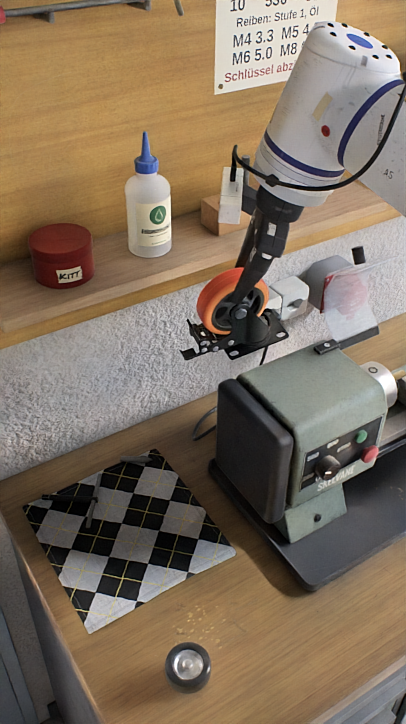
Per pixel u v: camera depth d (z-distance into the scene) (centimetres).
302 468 96.1
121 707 88.4
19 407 111.4
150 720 87.2
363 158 66.7
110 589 101.4
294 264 128.7
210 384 134.8
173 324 120.1
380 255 141.8
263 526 110.3
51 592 101.0
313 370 101.7
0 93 80.4
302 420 93.6
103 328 111.9
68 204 93.4
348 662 93.4
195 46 90.7
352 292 127.4
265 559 105.9
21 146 85.3
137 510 112.7
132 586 101.8
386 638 96.1
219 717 87.6
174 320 119.7
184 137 97.5
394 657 94.0
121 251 96.1
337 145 68.5
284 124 71.6
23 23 77.6
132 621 97.6
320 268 129.7
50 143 87.1
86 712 111.6
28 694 159.4
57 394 114.4
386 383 105.8
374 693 106.3
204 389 134.7
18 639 147.2
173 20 87.0
